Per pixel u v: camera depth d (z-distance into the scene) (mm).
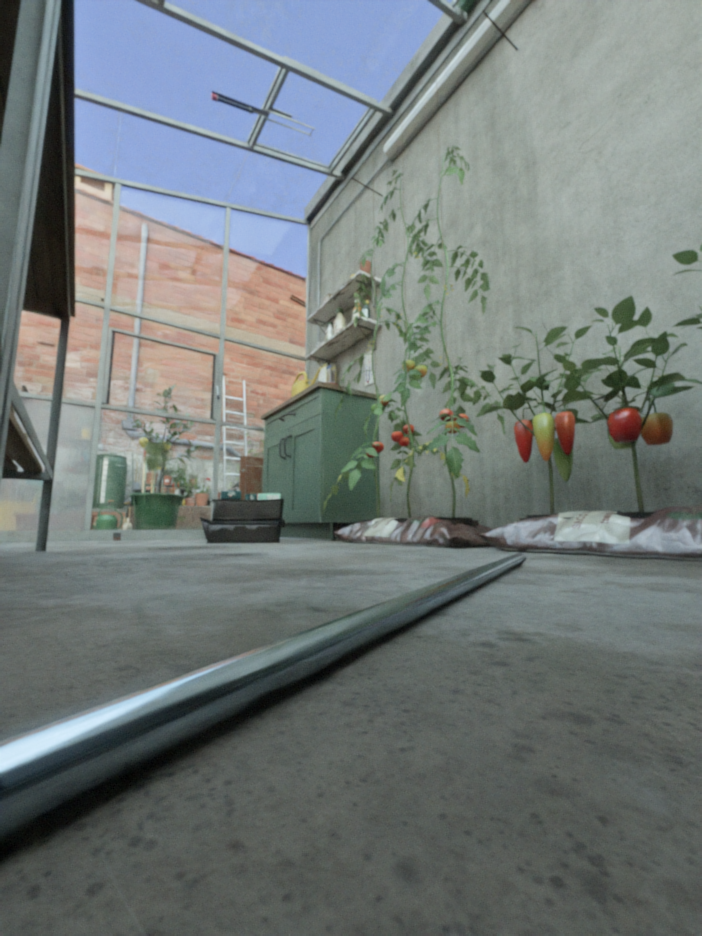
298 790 109
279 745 132
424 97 2149
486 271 1812
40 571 661
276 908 75
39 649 236
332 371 2821
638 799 105
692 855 87
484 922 73
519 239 1680
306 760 123
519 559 724
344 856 87
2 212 419
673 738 136
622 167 1364
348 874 83
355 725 145
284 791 109
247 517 1854
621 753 127
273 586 489
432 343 2062
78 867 84
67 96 663
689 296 1182
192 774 116
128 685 182
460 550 1254
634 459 1060
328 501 2119
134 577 579
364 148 2740
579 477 1400
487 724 146
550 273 1550
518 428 1321
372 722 147
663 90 1282
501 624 296
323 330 3057
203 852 88
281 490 2518
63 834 94
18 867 84
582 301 1441
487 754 126
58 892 79
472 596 416
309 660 178
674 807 102
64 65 619
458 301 1937
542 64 1655
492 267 1784
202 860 86
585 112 1488
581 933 71
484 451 1740
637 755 126
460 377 1727
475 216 1890
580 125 1500
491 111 1858
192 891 79
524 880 81
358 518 2216
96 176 2484
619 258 1349
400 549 1315
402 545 1587
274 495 2028
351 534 1884
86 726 104
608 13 1445
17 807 87
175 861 86
